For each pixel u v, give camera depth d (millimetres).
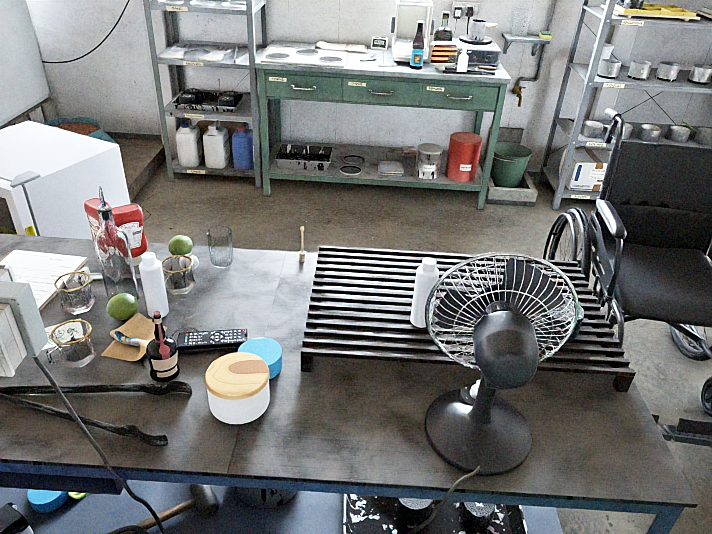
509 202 3748
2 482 1175
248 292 1475
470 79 3210
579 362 1239
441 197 3808
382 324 1298
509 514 1621
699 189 2261
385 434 1110
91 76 3897
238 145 3672
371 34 3674
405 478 1028
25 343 741
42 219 1898
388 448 1082
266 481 1042
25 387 1139
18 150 2019
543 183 4081
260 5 3422
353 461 1053
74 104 4012
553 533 1586
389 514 1608
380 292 1402
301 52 3394
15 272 1492
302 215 3502
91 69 3871
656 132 3496
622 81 3306
